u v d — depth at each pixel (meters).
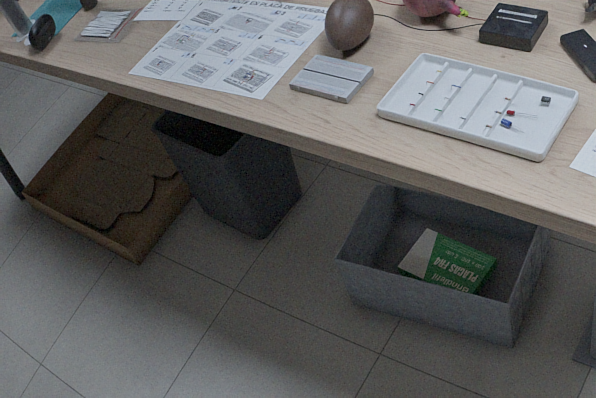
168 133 1.440
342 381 1.384
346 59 0.790
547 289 1.516
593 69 0.758
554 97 0.745
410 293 1.376
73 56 0.831
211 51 0.811
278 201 1.570
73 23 0.885
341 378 1.387
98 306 1.466
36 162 1.753
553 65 0.781
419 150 0.704
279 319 1.462
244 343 1.425
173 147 1.395
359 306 1.484
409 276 1.477
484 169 0.689
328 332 1.447
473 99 0.743
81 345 1.403
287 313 1.471
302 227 1.604
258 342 1.428
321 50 0.802
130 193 1.649
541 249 1.482
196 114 0.770
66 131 1.827
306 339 1.436
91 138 1.796
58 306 1.462
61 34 0.871
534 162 0.695
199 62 0.799
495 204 0.685
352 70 0.764
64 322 1.437
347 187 1.674
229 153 1.330
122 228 1.597
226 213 1.543
